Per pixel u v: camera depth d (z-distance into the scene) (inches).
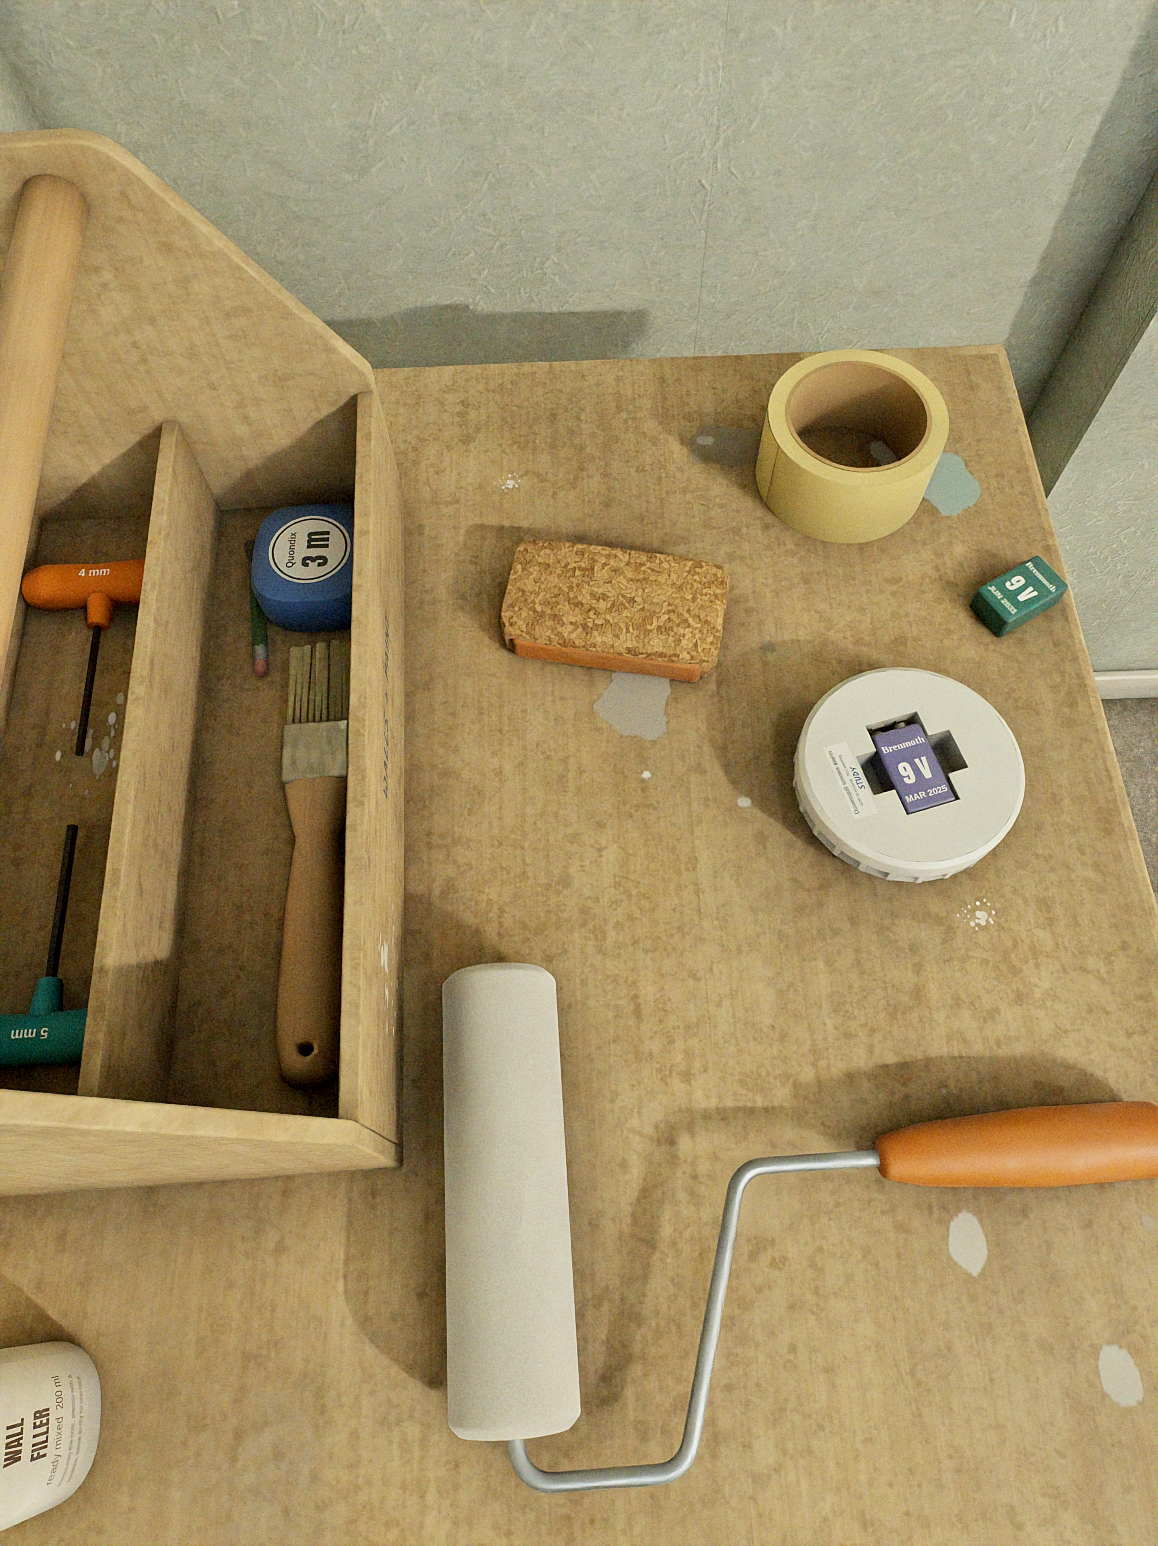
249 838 21.06
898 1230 18.16
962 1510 16.47
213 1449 17.02
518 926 20.56
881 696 20.95
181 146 31.94
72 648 23.01
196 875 20.76
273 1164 16.64
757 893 20.74
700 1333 17.57
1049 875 20.77
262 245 35.11
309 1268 18.10
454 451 25.56
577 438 25.65
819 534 24.09
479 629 23.42
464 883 20.95
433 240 35.14
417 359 39.73
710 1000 19.88
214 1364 17.52
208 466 23.13
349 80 30.32
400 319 38.03
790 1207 18.35
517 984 18.13
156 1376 17.47
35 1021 18.75
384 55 29.72
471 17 28.89
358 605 19.29
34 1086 19.12
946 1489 16.59
